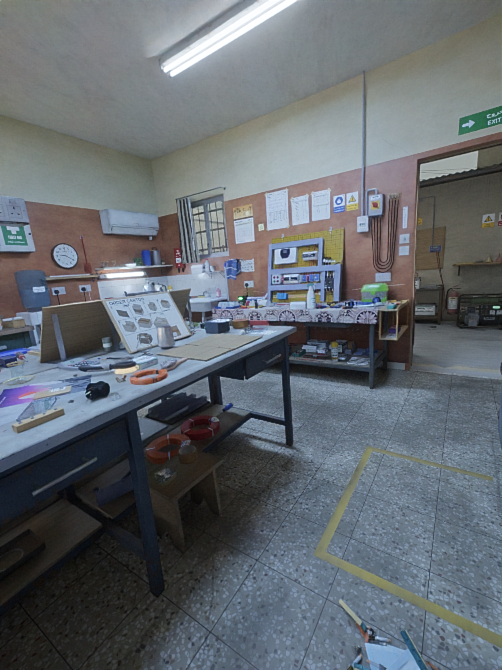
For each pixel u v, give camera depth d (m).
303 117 3.401
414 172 2.962
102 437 0.986
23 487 0.816
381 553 1.322
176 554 1.394
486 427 2.188
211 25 2.271
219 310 3.731
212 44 2.407
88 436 0.950
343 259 3.491
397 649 0.983
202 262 4.632
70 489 1.521
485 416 2.331
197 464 1.516
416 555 1.304
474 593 1.152
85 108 3.231
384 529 1.435
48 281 3.674
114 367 1.297
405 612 1.105
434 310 5.480
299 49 2.612
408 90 2.860
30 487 0.830
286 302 3.819
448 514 1.493
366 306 2.979
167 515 1.405
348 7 2.243
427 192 5.403
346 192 3.323
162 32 2.318
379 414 2.475
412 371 3.333
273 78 2.967
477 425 2.220
